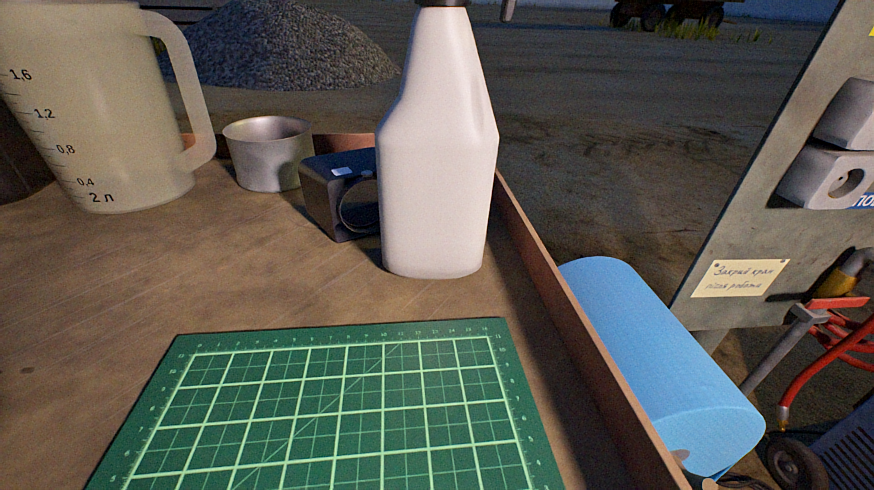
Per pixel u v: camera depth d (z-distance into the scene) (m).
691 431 0.365
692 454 0.399
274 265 0.332
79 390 0.225
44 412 0.213
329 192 0.330
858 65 0.391
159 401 0.218
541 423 0.216
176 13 6.117
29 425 0.207
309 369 0.240
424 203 0.273
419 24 0.221
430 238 0.291
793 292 0.604
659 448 0.175
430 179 0.262
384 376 0.238
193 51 4.932
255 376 0.234
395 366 0.244
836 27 0.366
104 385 0.229
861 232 0.540
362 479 0.188
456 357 0.252
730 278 0.566
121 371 0.237
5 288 0.295
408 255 0.302
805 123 0.425
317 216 0.370
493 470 0.194
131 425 0.206
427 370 0.243
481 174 0.266
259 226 0.384
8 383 0.227
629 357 0.398
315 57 4.707
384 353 0.253
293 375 0.236
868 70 0.396
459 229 0.289
